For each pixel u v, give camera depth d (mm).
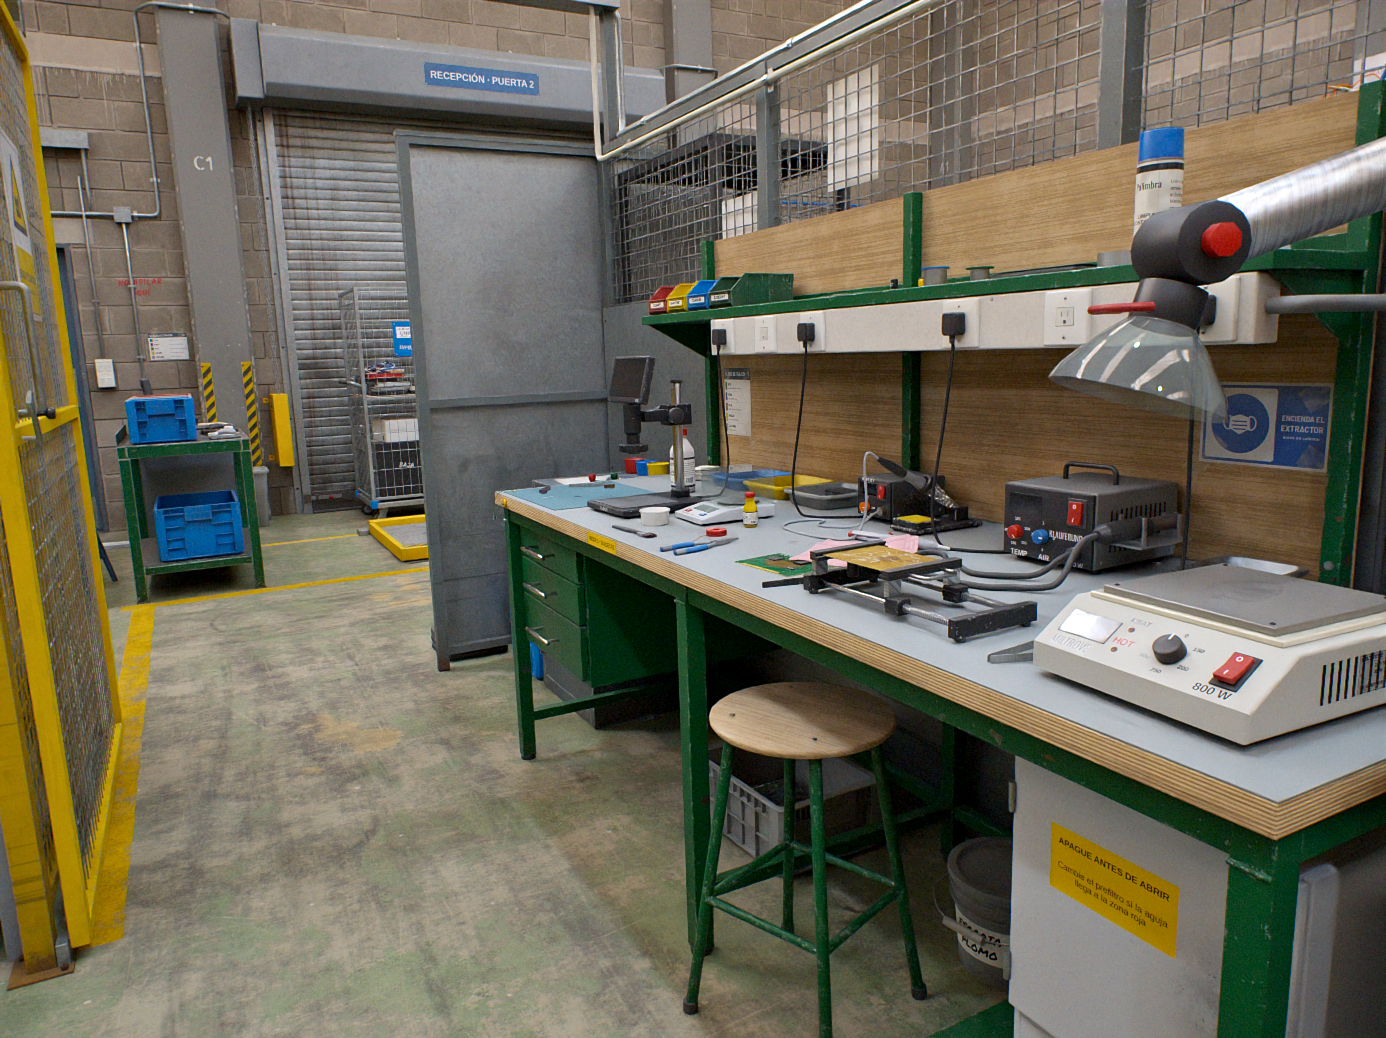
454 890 2135
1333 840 847
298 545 6227
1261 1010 829
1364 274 1296
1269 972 824
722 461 2979
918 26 9681
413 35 7470
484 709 3223
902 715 2373
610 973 1831
